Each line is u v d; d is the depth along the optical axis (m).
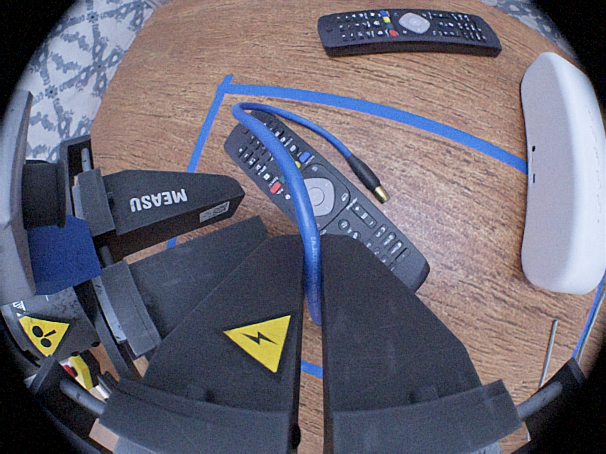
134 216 0.088
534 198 0.136
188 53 0.242
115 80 0.289
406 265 0.162
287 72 0.208
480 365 0.160
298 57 0.205
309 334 0.200
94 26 0.190
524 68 0.144
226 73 0.225
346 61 0.194
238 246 0.111
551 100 0.097
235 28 0.225
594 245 0.072
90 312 0.059
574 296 0.131
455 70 0.168
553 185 0.109
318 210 0.175
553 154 0.107
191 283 0.090
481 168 0.166
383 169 0.187
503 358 0.154
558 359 0.130
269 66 0.212
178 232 0.117
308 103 0.202
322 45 0.187
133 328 0.063
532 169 0.140
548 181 0.116
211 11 0.238
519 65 0.146
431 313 0.056
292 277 0.072
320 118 0.200
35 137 0.188
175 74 0.245
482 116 0.164
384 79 0.186
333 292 0.066
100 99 0.293
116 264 0.070
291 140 0.182
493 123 0.161
